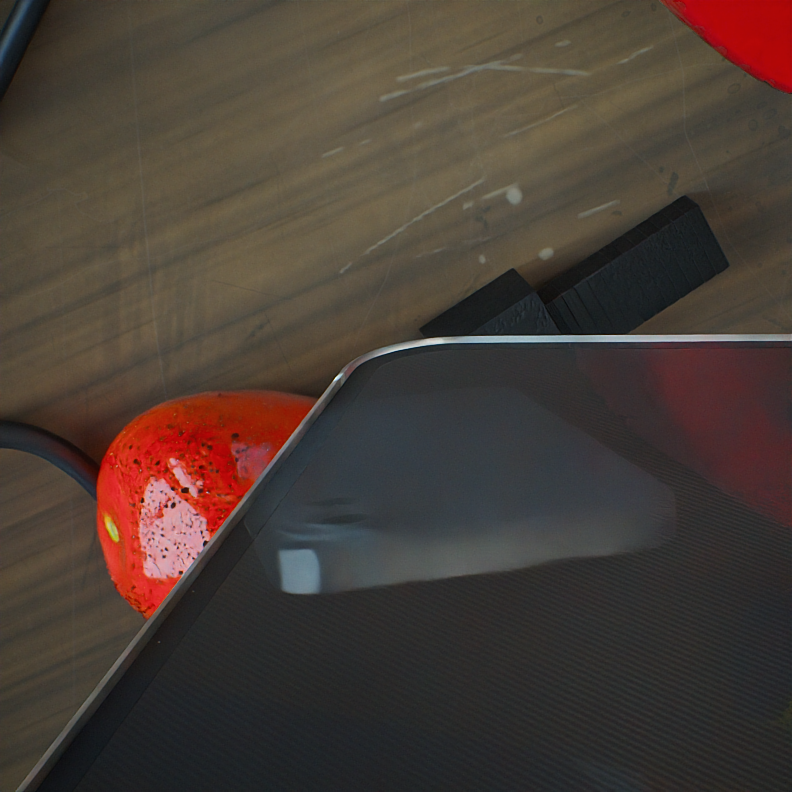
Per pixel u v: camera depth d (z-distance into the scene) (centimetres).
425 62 43.3
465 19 43.1
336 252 44.7
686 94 44.9
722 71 44.9
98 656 47.6
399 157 44.1
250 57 42.4
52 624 47.0
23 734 48.0
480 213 45.0
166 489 41.4
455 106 43.8
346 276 44.9
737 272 47.0
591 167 45.1
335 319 45.3
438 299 45.7
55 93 41.8
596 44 44.0
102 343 44.3
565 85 44.2
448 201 44.7
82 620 47.1
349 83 43.1
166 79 42.2
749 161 45.9
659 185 45.7
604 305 45.4
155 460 41.8
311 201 44.0
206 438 41.8
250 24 42.1
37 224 42.9
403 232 44.8
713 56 44.7
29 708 47.8
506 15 43.2
